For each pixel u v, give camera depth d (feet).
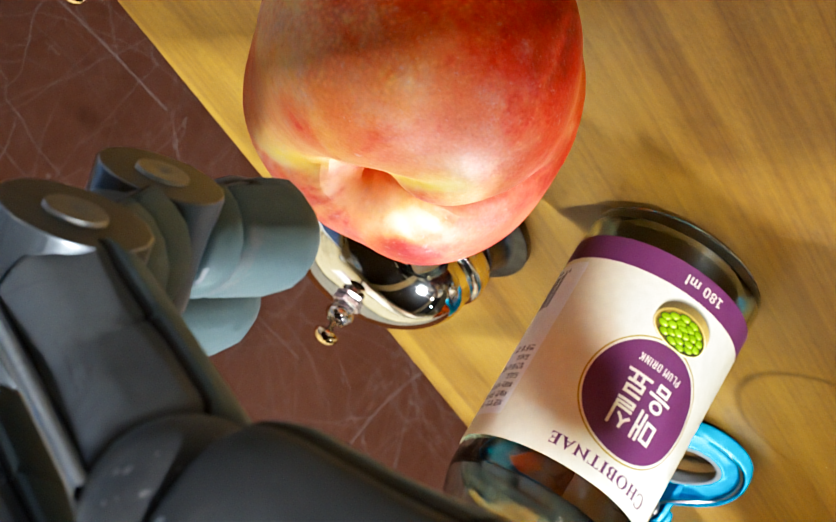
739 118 1.536
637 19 1.493
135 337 0.531
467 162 1.347
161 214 0.636
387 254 1.468
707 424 2.098
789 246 1.670
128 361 0.519
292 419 3.871
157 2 1.952
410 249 1.446
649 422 1.649
